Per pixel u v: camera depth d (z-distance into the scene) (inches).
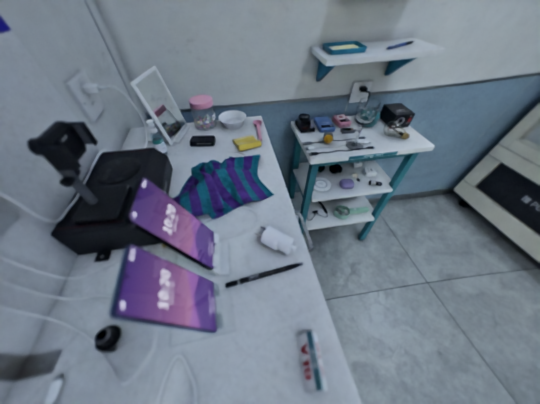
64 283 14.84
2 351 11.15
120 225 14.57
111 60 26.72
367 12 29.98
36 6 17.22
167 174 20.72
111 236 15.10
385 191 40.63
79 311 13.62
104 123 23.25
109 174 17.99
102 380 11.40
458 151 52.81
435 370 37.98
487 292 46.41
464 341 40.73
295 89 35.94
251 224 17.80
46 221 13.52
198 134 27.24
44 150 10.80
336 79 35.76
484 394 36.22
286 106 37.82
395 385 36.67
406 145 33.62
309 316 13.13
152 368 11.63
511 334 41.58
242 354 11.93
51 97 15.90
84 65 21.45
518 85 42.25
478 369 38.19
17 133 13.11
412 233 56.25
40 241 13.51
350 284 47.78
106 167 18.62
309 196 39.10
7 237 11.82
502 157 49.58
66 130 12.07
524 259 51.28
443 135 48.31
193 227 13.52
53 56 17.86
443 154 52.77
